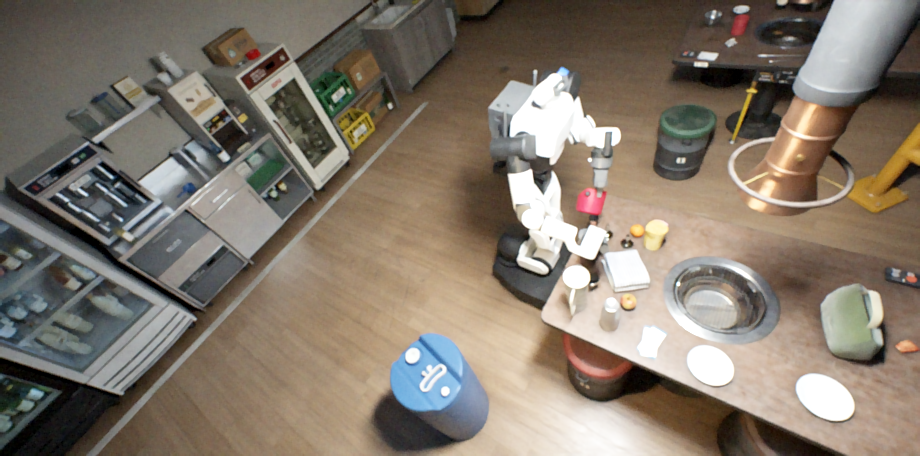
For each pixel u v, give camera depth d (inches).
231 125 123.23
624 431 75.47
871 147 100.66
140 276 122.34
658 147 108.45
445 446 82.24
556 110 57.54
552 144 57.92
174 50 117.85
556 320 64.15
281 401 99.17
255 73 115.93
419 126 163.88
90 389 102.65
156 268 110.31
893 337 50.53
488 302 101.53
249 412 99.59
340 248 129.31
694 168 107.10
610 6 186.51
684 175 108.49
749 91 99.77
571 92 61.95
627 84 144.50
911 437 44.14
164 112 120.26
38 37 94.87
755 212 97.65
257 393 102.52
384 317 107.15
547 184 71.15
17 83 94.22
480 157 140.15
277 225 136.82
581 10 191.78
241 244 127.79
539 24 194.17
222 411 101.86
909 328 50.69
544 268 89.63
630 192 112.10
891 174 85.73
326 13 155.04
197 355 116.27
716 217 99.66
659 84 139.59
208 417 101.83
